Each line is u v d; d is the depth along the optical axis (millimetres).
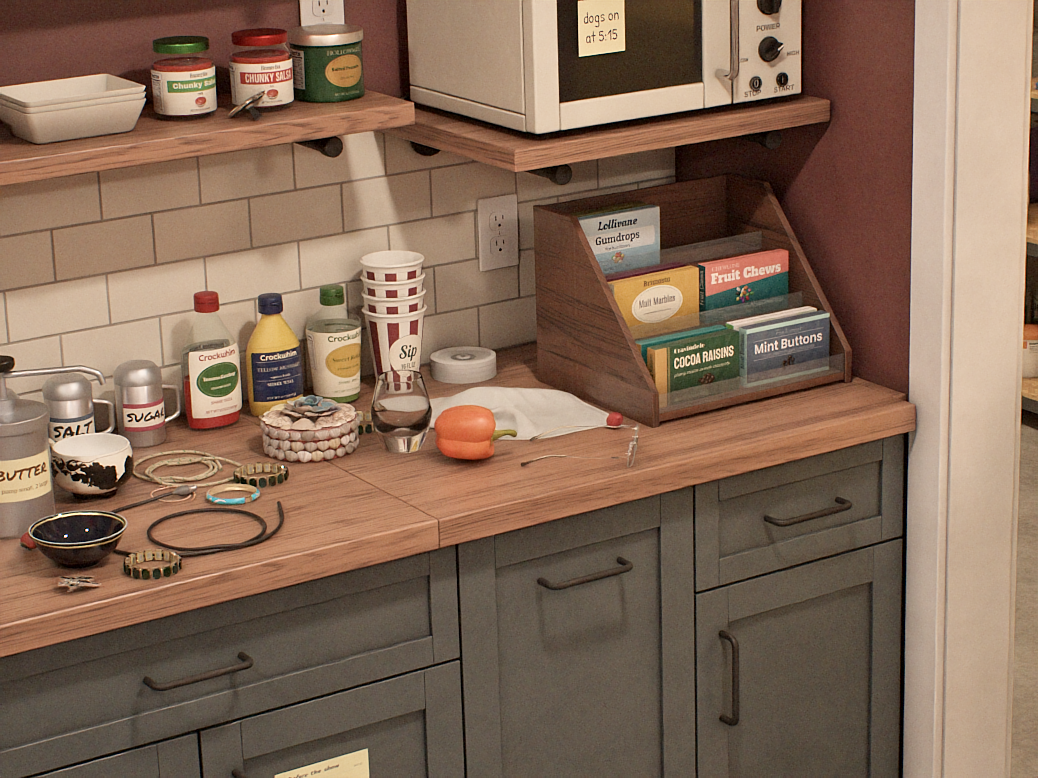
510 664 3416
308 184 3741
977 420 3672
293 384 3695
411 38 3721
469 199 3900
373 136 3782
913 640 3784
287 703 3228
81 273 3578
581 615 3463
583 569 3446
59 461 3345
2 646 2966
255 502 3343
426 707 3348
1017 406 3717
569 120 3509
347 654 3269
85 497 3368
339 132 3484
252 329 3747
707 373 3659
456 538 3282
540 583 3392
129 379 3544
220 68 3632
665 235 3889
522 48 3477
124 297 3622
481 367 3832
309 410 3517
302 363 3807
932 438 3662
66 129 3330
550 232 3726
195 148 3371
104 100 3340
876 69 3644
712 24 3603
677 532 3511
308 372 3816
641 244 3784
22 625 2973
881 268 3716
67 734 3066
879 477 3703
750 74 3661
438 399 3752
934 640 3743
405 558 3274
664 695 3568
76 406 3501
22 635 2976
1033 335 6483
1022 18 3537
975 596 3755
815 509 3650
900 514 3735
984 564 3750
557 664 3460
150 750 3134
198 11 3593
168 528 3257
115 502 3359
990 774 3863
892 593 3764
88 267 3581
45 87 3424
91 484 3339
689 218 3907
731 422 3611
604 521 3437
